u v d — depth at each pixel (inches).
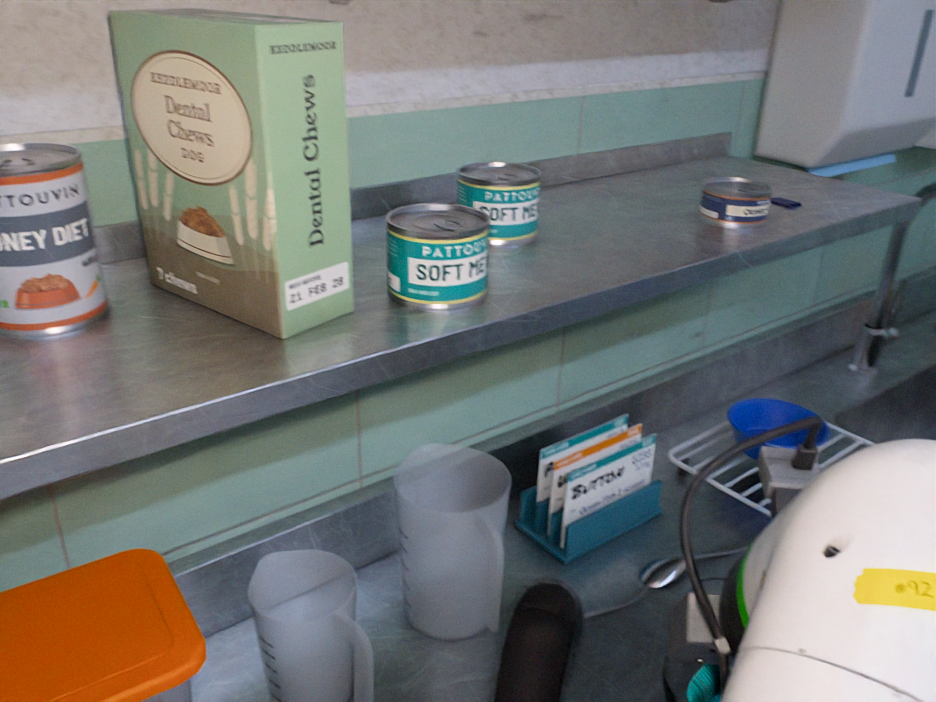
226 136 19.33
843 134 40.37
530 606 24.67
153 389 18.16
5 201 18.88
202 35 18.68
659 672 31.32
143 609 24.39
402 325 21.71
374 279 24.79
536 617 24.21
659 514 40.39
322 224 20.58
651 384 45.34
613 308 25.21
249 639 32.28
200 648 23.19
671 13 36.91
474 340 22.02
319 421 33.05
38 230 19.41
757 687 12.93
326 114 19.66
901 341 60.29
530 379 40.12
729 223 30.70
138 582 25.43
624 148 37.93
